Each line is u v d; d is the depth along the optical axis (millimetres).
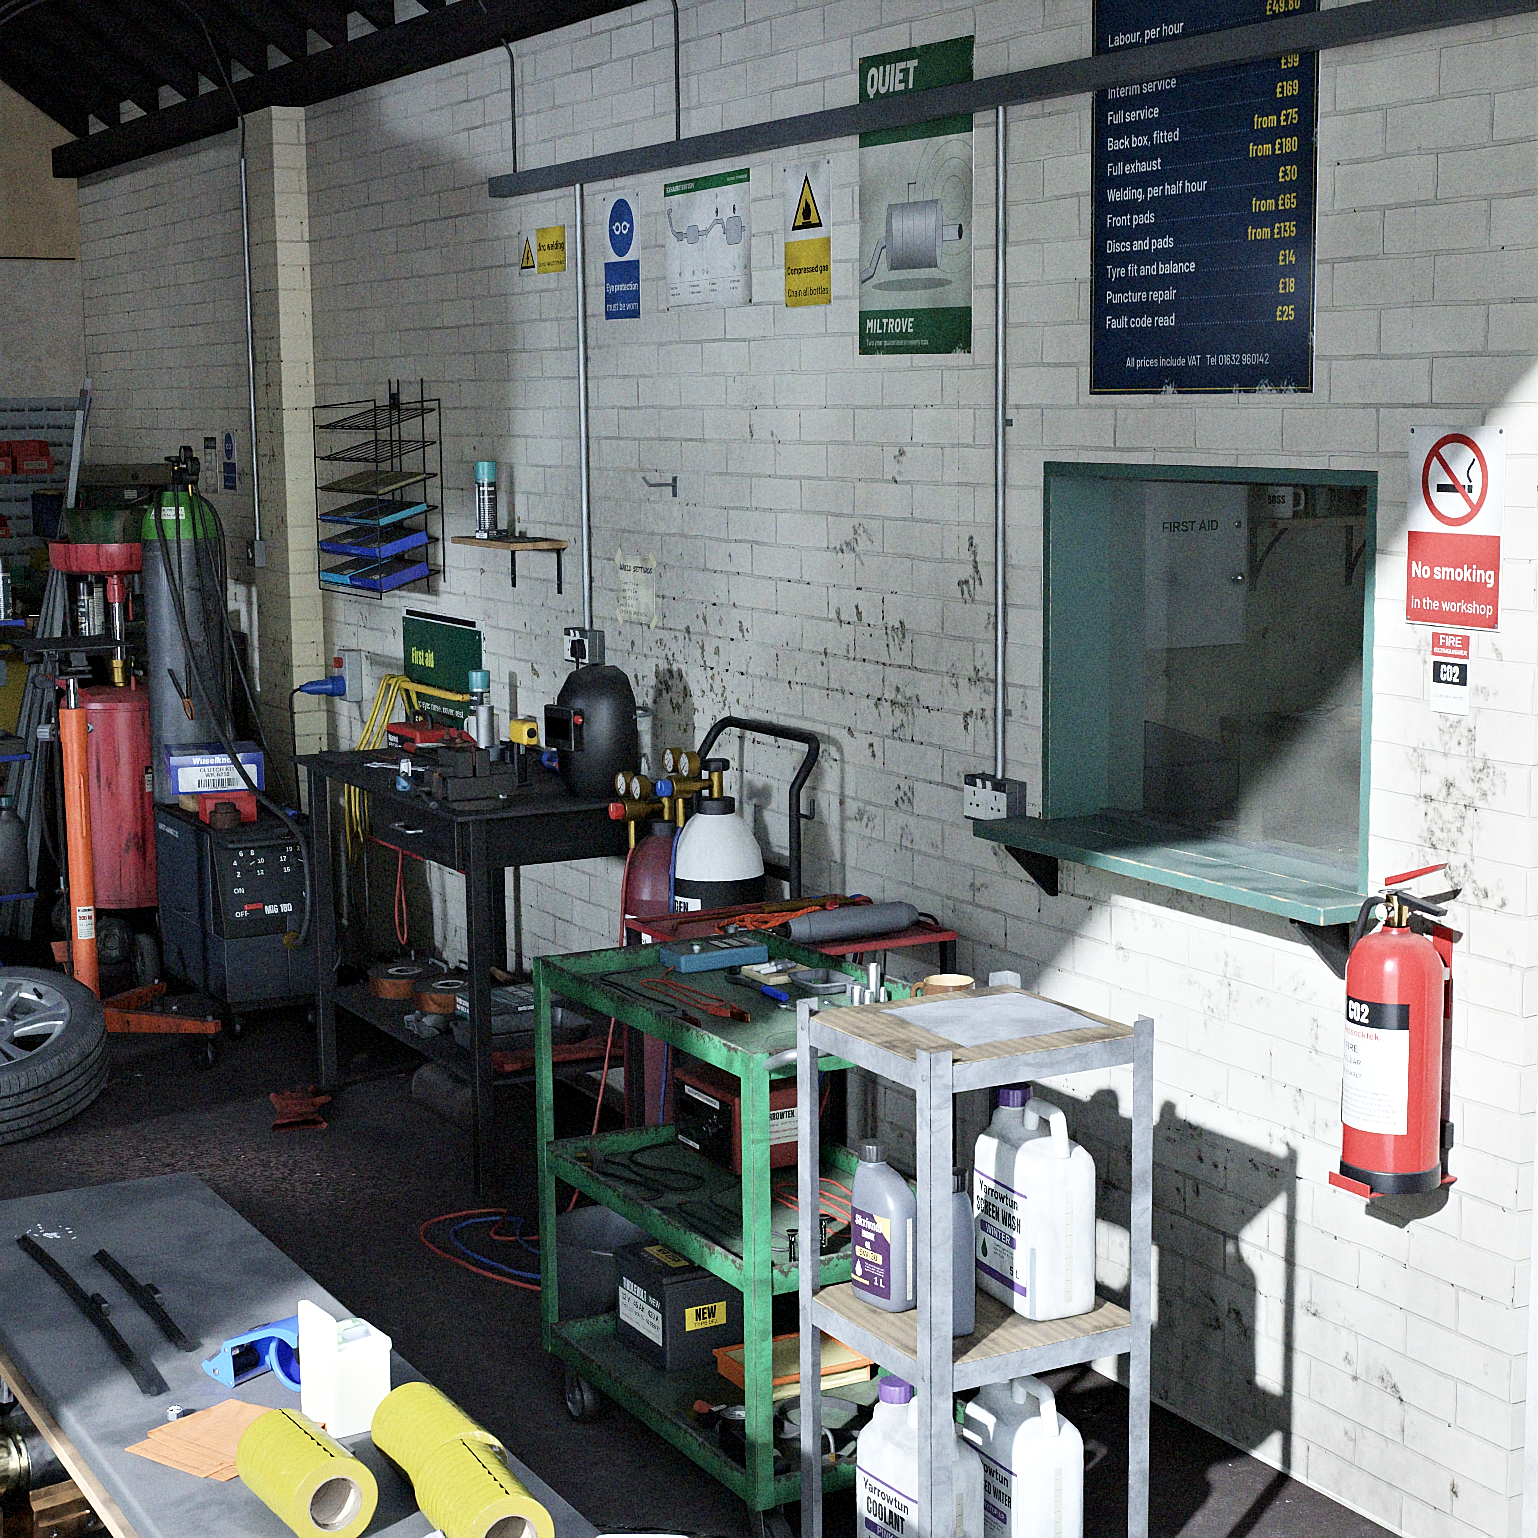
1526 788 3769
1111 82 4415
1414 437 3907
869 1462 3720
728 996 4409
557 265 6550
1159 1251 4648
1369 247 3965
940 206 4994
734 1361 4454
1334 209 4027
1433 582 3896
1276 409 4185
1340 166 4007
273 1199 5954
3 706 10371
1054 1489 3718
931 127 5000
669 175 5981
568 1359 4566
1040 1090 4942
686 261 5937
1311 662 7453
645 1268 4555
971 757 5059
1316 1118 4239
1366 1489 4205
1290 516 7175
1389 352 3945
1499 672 3797
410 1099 6790
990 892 5039
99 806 8459
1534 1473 3867
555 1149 4554
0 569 7573
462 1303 5255
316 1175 6134
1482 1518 3973
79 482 9497
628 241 6186
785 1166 4540
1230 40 4134
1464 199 3782
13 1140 6388
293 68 7884
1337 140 4008
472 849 5825
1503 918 3830
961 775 5096
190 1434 2708
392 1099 6792
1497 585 3781
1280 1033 4302
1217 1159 4479
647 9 6012
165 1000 7944
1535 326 3681
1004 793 4930
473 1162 6224
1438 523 3877
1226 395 4292
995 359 4837
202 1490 2580
